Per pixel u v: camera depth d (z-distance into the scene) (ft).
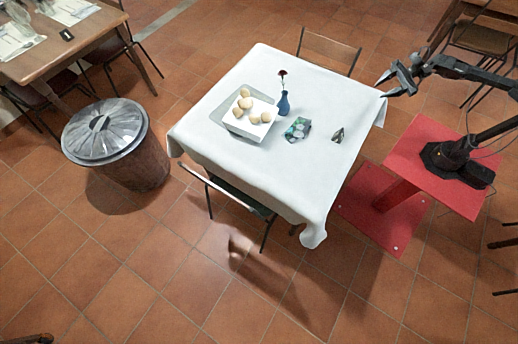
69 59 4.875
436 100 7.220
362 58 8.165
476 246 5.169
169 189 5.849
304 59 4.729
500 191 5.784
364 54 8.265
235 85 4.132
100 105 4.634
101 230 5.373
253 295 4.738
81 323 4.526
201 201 5.696
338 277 4.888
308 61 4.711
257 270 4.959
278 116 3.793
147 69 7.946
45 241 5.262
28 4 5.416
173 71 7.894
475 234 5.293
